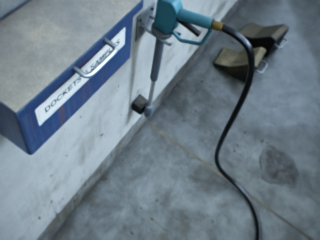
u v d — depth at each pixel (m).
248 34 2.399
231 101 2.144
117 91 1.370
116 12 0.732
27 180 1.119
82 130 1.276
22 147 0.723
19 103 0.592
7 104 0.588
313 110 2.190
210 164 1.905
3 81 0.610
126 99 1.506
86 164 1.497
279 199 1.859
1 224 1.131
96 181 1.748
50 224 1.506
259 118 2.107
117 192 1.755
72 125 1.184
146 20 1.254
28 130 0.672
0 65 0.625
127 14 0.739
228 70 2.239
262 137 2.041
